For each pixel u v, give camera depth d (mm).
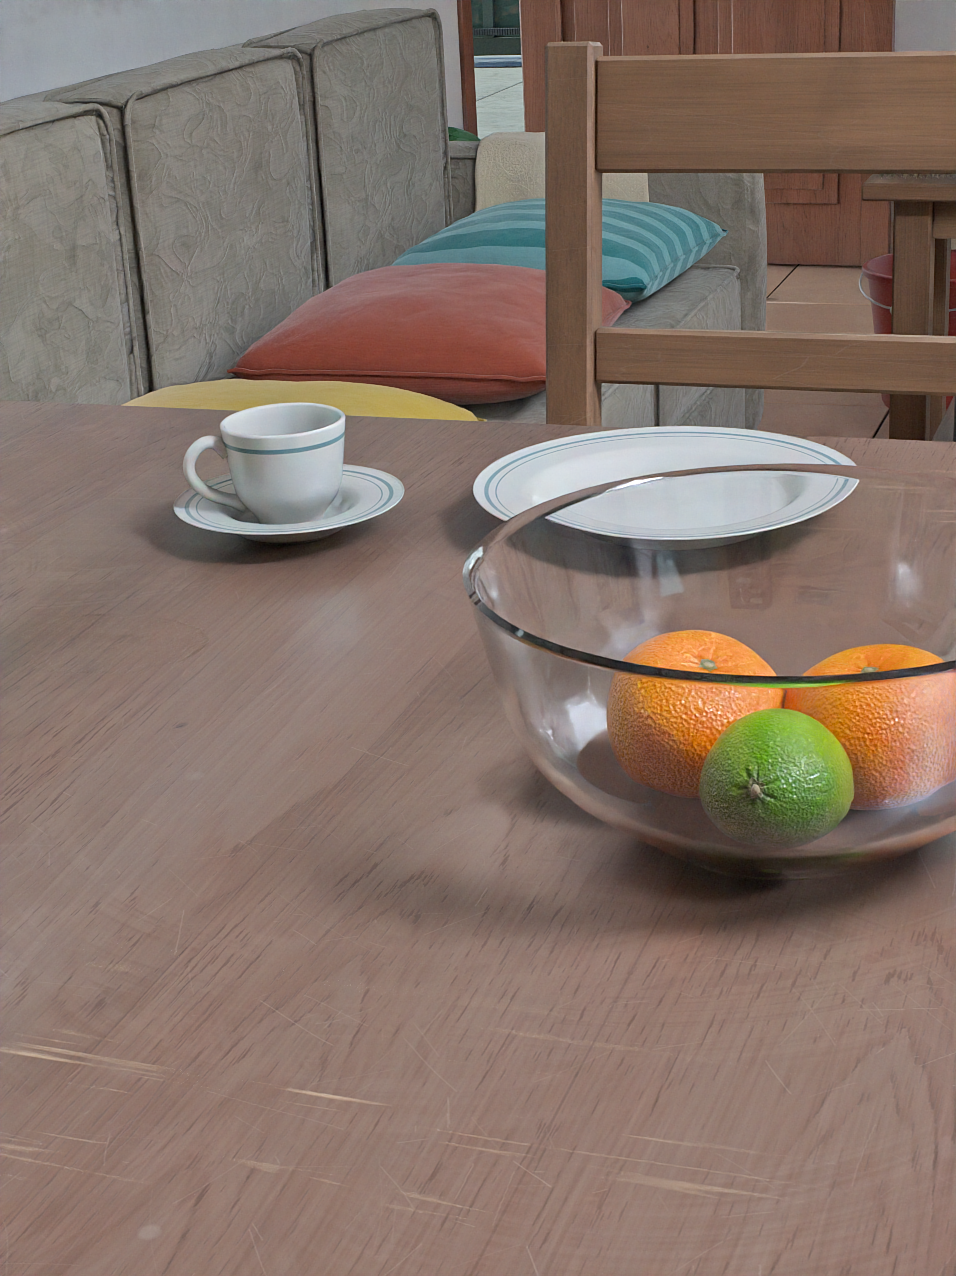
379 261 3069
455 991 624
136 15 3154
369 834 724
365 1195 533
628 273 2835
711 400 3113
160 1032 611
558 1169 539
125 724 825
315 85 2824
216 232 2572
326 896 684
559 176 1483
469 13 4476
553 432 1183
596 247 1502
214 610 941
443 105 3290
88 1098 581
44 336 2214
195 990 632
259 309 2695
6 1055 604
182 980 638
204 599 955
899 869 681
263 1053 598
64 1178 547
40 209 2183
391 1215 525
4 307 2140
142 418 1258
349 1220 524
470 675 854
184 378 2527
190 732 814
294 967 642
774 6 5010
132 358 2411
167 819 743
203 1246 517
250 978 637
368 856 709
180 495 1048
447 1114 565
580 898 673
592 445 1091
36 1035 613
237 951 653
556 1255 507
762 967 628
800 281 5073
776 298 4912
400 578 968
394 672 861
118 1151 557
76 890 696
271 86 2685
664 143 1461
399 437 1190
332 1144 555
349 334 2474
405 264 2959
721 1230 513
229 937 661
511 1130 556
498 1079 579
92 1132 566
